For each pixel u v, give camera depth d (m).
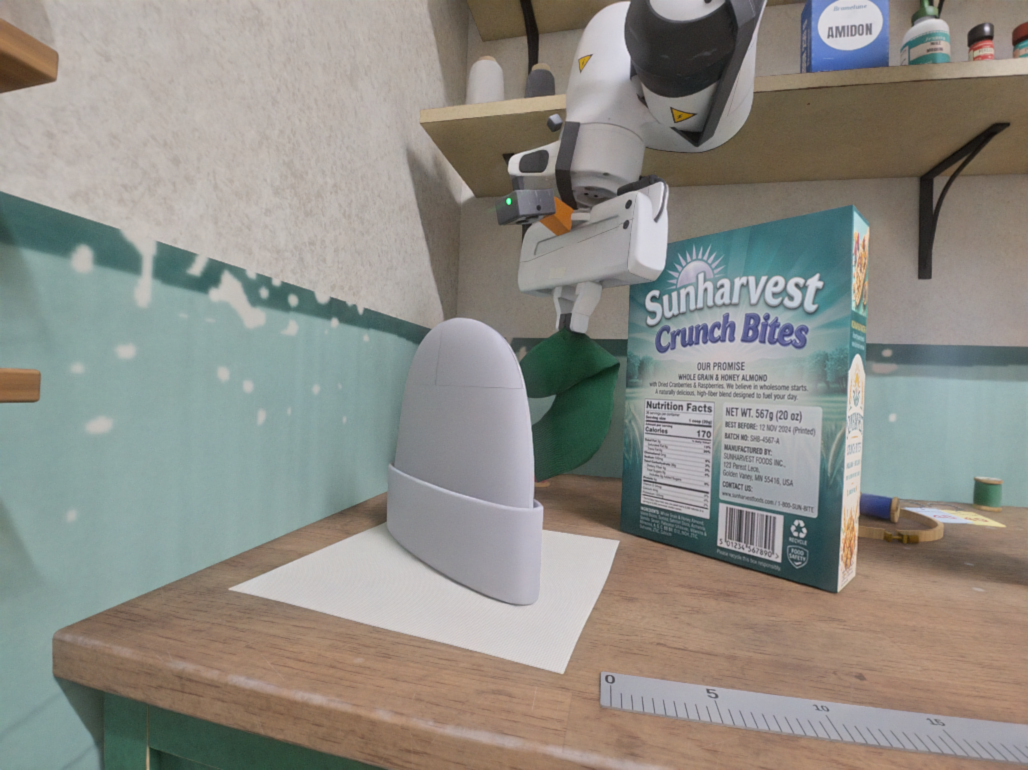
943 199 0.679
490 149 0.703
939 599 0.353
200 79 0.343
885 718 0.216
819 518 0.368
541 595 0.342
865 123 0.587
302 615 0.300
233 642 0.264
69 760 0.271
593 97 0.451
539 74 0.682
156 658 0.246
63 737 0.268
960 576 0.401
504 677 0.244
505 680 0.242
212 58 0.352
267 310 0.422
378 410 0.624
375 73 0.581
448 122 0.633
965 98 0.523
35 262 0.249
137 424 0.310
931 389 0.718
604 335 0.836
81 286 0.273
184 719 0.260
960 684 0.245
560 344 0.477
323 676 0.238
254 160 0.399
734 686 0.242
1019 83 0.491
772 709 0.222
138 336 0.308
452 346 0.387
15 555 0.245
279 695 0.226
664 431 0.471
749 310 0.413
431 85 0.745
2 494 0.239
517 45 0.876
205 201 0.354
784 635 0.296
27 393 0.189
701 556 0.438
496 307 0.883
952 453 0.711
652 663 0.261
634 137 0.452
